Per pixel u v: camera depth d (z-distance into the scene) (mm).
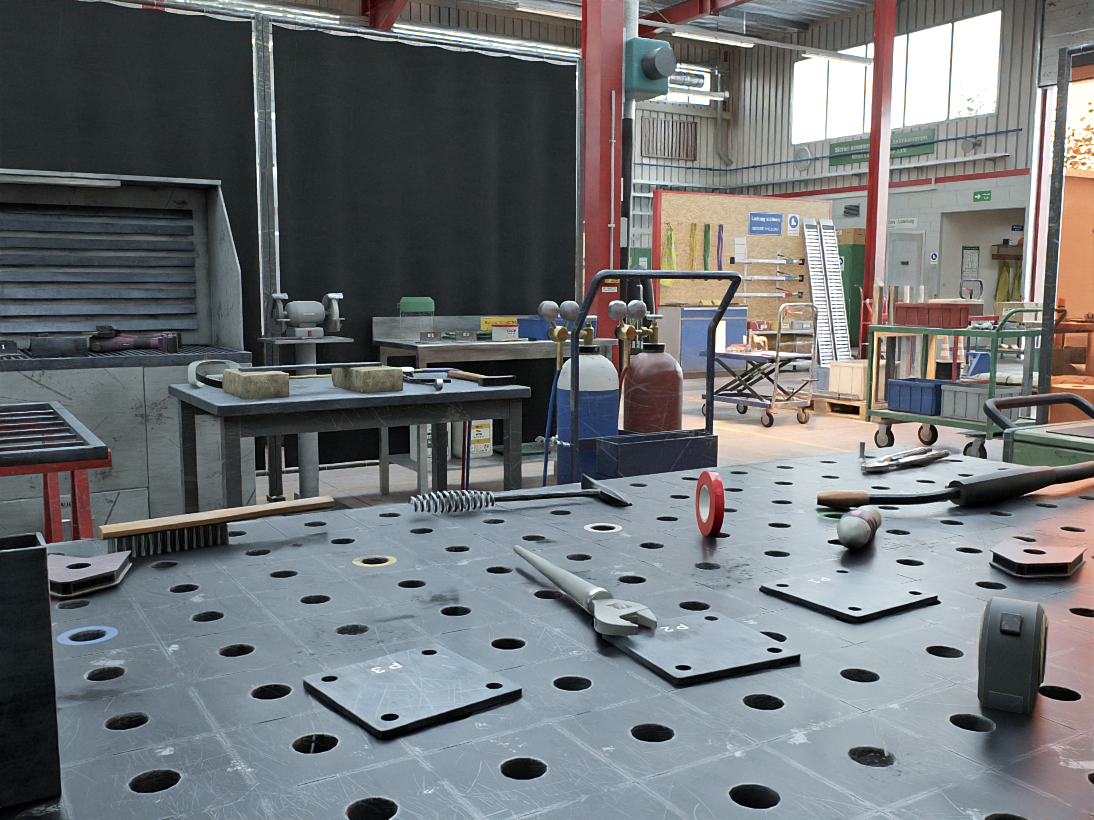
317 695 746
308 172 5336
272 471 5387
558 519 1312
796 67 20355
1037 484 1459
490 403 2958
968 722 721
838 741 676
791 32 19967
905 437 7798
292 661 816
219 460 4431
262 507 1214
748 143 21576
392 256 5616
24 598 580
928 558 1131
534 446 5811
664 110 21079
